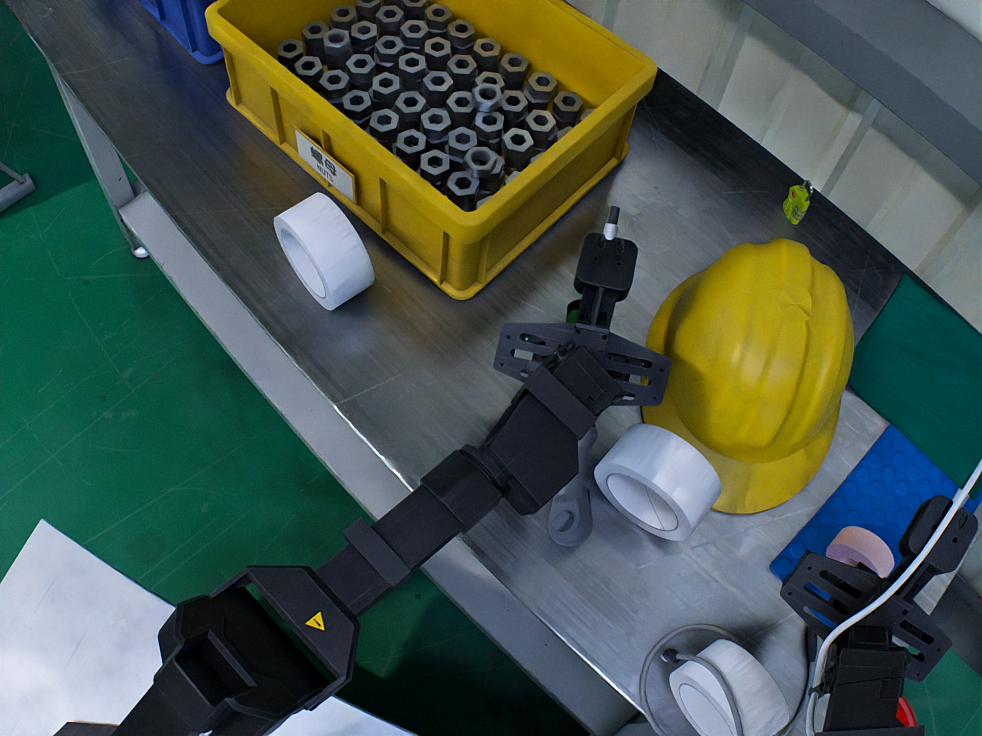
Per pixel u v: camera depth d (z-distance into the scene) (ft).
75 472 4.974
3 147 6.480
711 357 2.419
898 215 3.646
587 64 3.103
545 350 2.381
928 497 2.452
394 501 4.360
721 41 3.915
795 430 2.360
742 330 2.366
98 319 5.622
